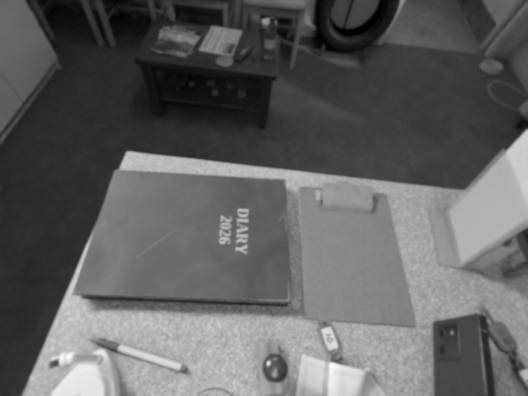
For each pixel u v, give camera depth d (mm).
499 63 2449
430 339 402
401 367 381
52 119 1823
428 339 402
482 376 305
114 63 2161
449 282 448
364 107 2101
